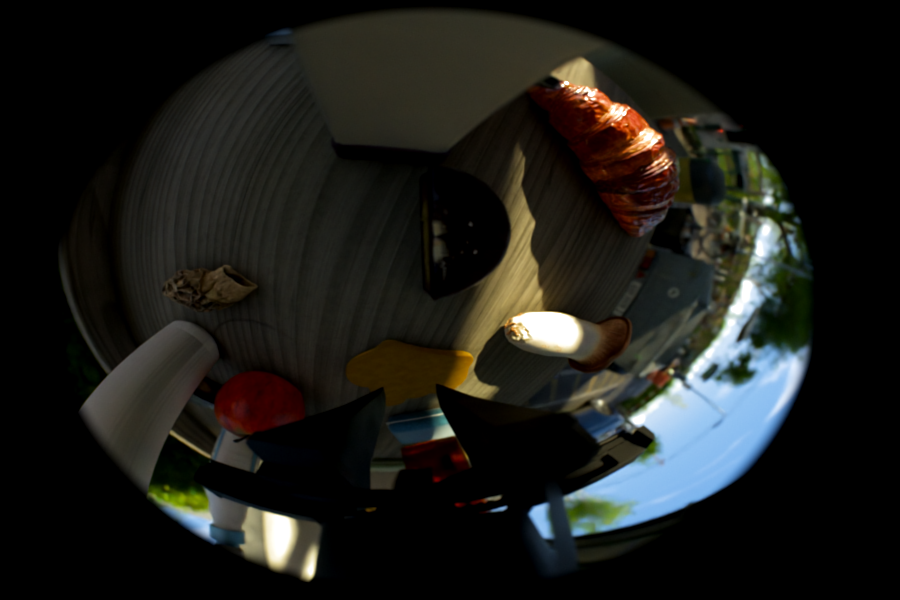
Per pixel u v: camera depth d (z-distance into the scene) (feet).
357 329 0.384
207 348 0.268
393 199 0.279
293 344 0.367
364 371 0.404
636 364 3.022
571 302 0.498
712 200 0.369
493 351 0.515
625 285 0.542
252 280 0.282
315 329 0.362
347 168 0.234
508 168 0.283
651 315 3.088
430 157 0.211
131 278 0.166
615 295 0.550
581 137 0.197
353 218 0.280
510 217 0.336
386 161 0.241
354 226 0.287
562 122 0.191
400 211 0.292
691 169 0.356
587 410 9.886
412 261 0.341
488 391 0.633
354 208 0.272
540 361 0.614
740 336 7.304
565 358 0.659
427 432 0.555
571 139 0.224
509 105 0.203
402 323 0.401
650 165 0.165
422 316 0.404
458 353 0.451
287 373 0.402
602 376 9.001
